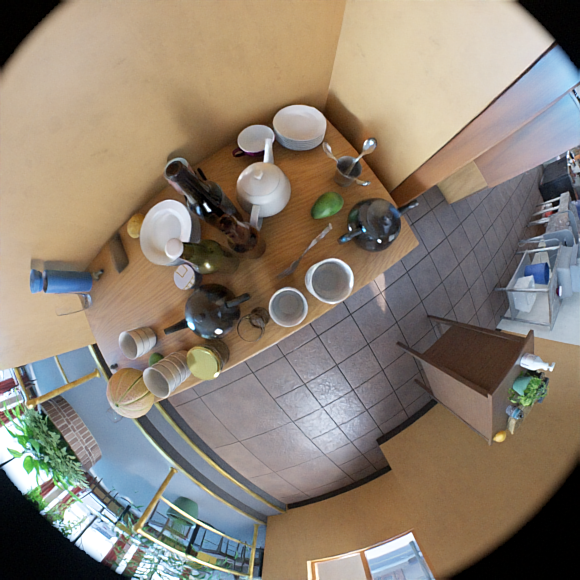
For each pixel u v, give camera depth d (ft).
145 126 0.933
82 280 1.435
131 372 1.307
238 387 4.719
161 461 3.509
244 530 3.219
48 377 3.580
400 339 4.777
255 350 1.567
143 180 1.379
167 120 1.018
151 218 1.395
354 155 1.657
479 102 0.484
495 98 0.380
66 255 1.214
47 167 0.506
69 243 1.158
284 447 4.592
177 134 1.203
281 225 1.621
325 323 4.814
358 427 4.625
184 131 1.221
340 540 1.895
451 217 4.962
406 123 1.106
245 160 1.655
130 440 3.539
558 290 2.078
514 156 0.769
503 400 1.385
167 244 0.781
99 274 1.603
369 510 2.815
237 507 3.505
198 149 1.511
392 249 1.609
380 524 2.027
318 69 1.207
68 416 2.997
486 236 4.932
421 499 1.662
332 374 4.737
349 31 0.746
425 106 0.847
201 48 0.624
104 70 0.361
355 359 4.757
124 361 1.552
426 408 4.457
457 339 3.154
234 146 1.665
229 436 4.613
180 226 1.415
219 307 1.247
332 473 4.495
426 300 4.829
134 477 3.373
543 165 5.271
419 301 4.829
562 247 2.222
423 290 4.846
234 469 4.487
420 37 0.436
